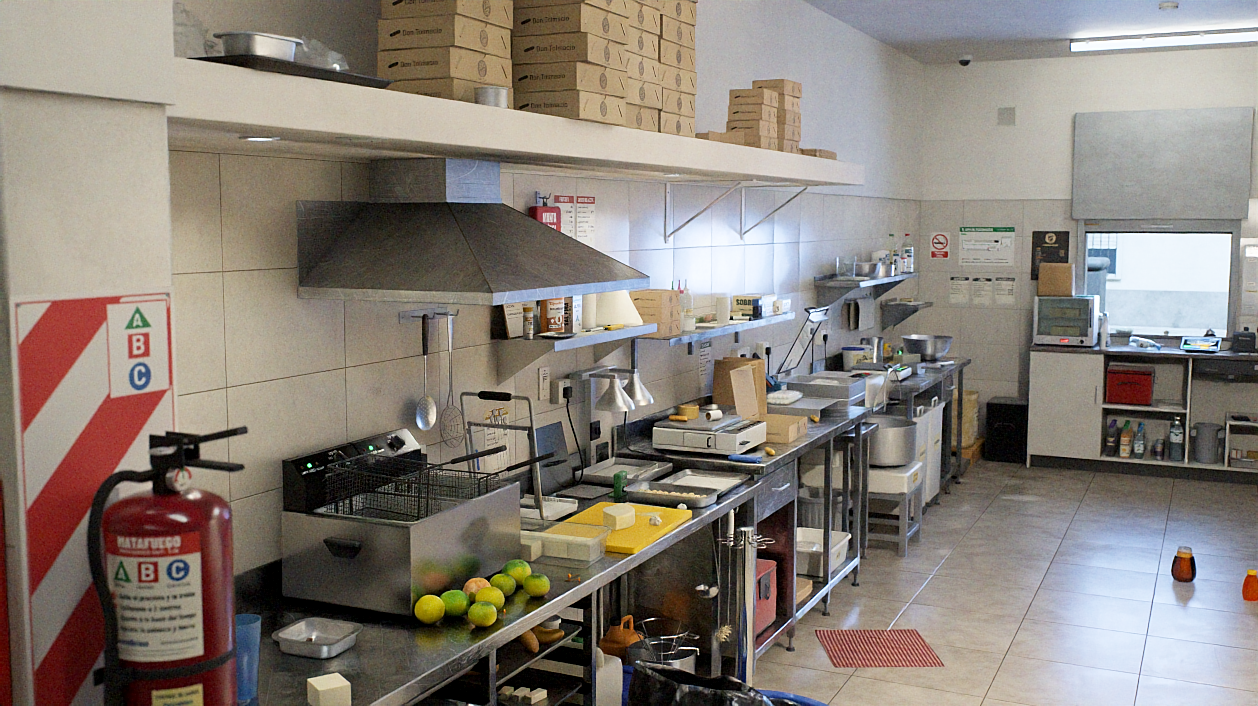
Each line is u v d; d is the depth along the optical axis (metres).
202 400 2.901
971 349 9.668
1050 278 8.991
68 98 1.549
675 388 5.454
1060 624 5.522
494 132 2.912
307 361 3.231
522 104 3.298
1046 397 8.905
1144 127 8.910
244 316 3.015
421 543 2.968
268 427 3.108
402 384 3.615
